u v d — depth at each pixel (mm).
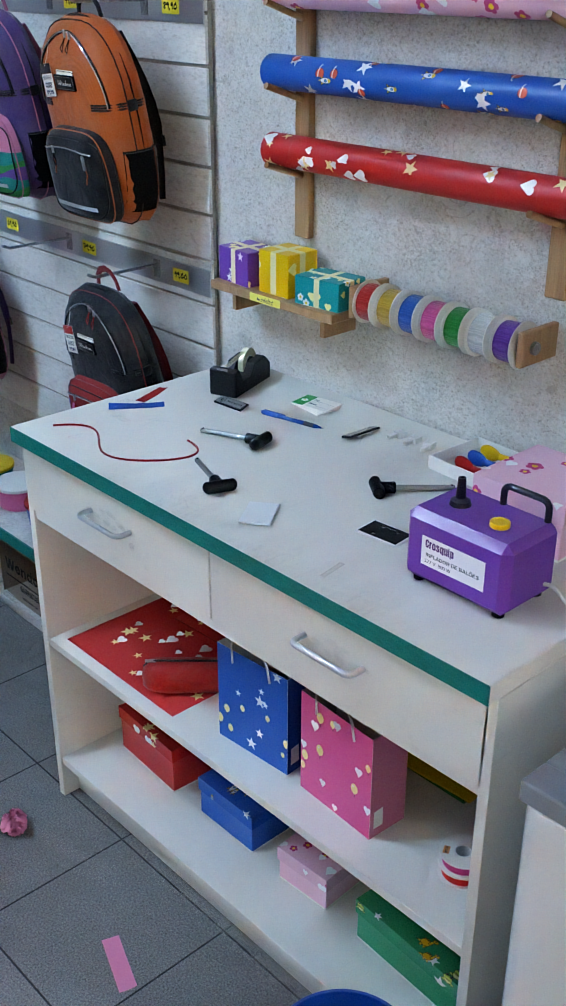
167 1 2280
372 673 1558
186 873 2265
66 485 2059
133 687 2172
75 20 2227
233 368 2299
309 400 2214
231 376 2227
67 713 2433
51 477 2094
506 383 1964
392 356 2149
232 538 1707
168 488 1867
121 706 2447
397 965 1937
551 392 1898
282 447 2024
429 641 1451
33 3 2633
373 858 1762
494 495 1687
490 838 1502
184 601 1873
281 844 2117
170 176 2454
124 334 2441
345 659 1594
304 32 2042
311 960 1968
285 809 1863
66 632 2348
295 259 2152
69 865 2319
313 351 2313
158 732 2365
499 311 1928
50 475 2094
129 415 2163
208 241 2424
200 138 2341
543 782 1234
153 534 1882
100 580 2372
